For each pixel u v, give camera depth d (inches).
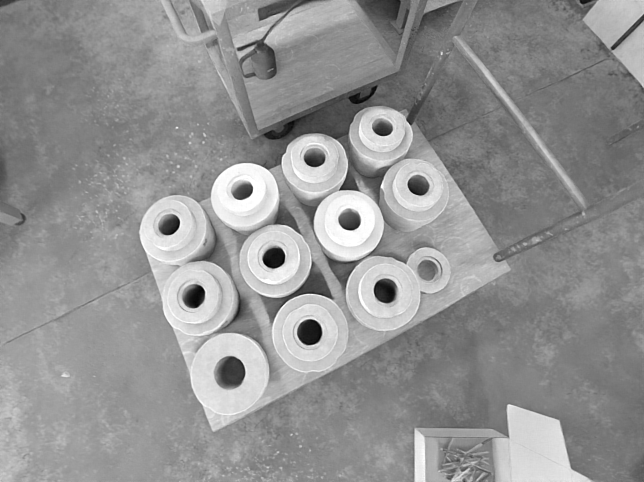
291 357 28.38
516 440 34.11
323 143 32.66
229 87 44.23
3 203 43.86
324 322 28.01
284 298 34.51
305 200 35.61
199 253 32.15
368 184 37.90
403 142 33.95
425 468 34.82
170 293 28.78
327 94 43.76
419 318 33.84
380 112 33.56
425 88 34.27
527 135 25.63
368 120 33.30
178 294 28.93
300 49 45.96
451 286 34.69
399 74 45.57
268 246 30.16
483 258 35.48
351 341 33.29
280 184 37.98
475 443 38.84
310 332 32.73
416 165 32.05
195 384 27.81
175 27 28.06
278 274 29.14
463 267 35.23
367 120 33.30
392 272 29.11
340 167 33.20
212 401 27.45
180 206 30.94
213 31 27.77
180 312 28.30
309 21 47.41
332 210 30.71
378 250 35.81
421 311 34.03
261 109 43.25
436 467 38.19
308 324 32.94
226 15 26.57
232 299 29.76
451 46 29.09
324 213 31.89
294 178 32.91
